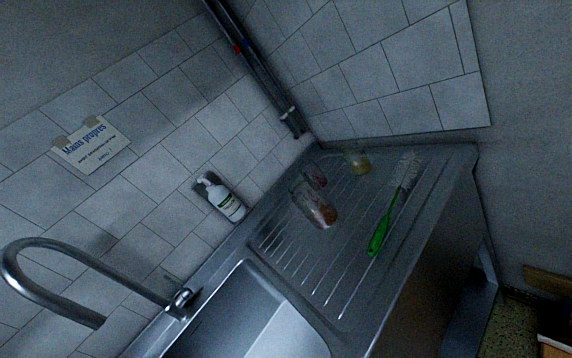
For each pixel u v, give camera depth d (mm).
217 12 772
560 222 581
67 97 582
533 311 870
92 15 602
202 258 805
